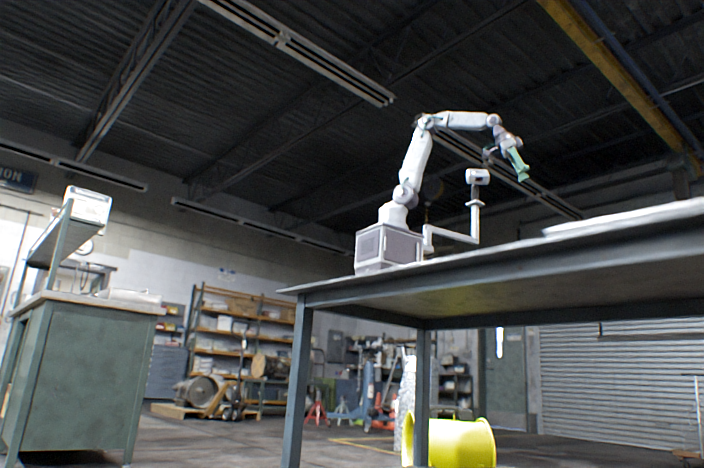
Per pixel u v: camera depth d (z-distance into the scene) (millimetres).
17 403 2455
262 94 6076
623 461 4527
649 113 4539
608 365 6697
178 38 5193
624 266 927
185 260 8636
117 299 2673
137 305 2709
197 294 8680
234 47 5217
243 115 6562
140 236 8176
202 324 8420
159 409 5994
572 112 6027
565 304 1593
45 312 2434
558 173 7661
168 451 3189
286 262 10106
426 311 1933
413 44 5036
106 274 7701
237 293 8712
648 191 6880
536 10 4439
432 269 1259
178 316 8367
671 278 1182
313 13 4709
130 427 2613
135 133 7336
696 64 4991
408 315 2071
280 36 3750
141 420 5001
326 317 10573
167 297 8308
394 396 6413
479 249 8938
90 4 4796
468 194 8626
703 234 821
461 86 5609
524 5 3592
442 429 2342
